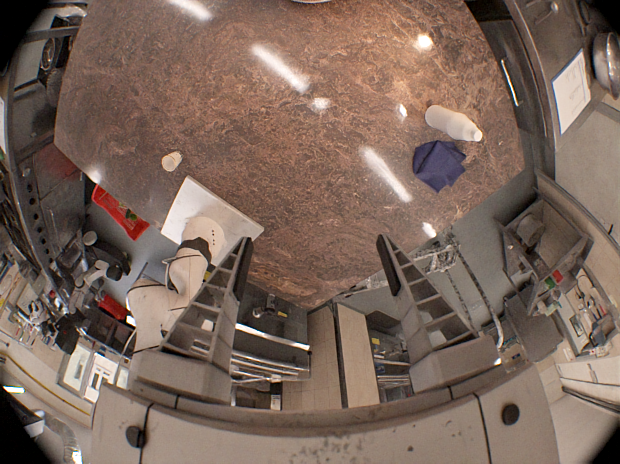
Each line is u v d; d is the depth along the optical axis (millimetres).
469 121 345
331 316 2320
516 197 1571
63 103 264
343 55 387
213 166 556
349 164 585
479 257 2164
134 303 351
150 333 335
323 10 307
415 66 397
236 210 656
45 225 626
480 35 301
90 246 1452
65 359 1721
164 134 466
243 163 561
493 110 451
